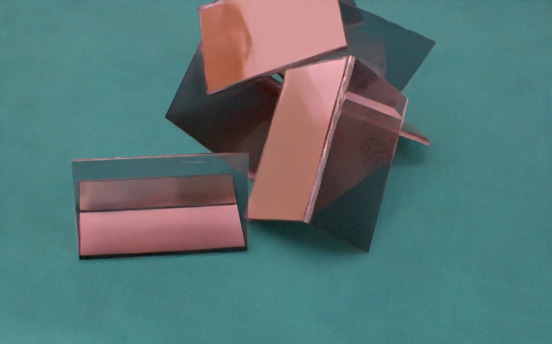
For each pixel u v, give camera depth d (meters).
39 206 0.478
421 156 0.539
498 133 0.564
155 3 0.650
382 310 0.443
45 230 0.464
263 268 0.458
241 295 0.443
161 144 0.527
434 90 0.594
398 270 0.465
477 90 0.599
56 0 0.644
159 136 0.532
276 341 0.423
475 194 0.517
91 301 0.431
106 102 0.553
